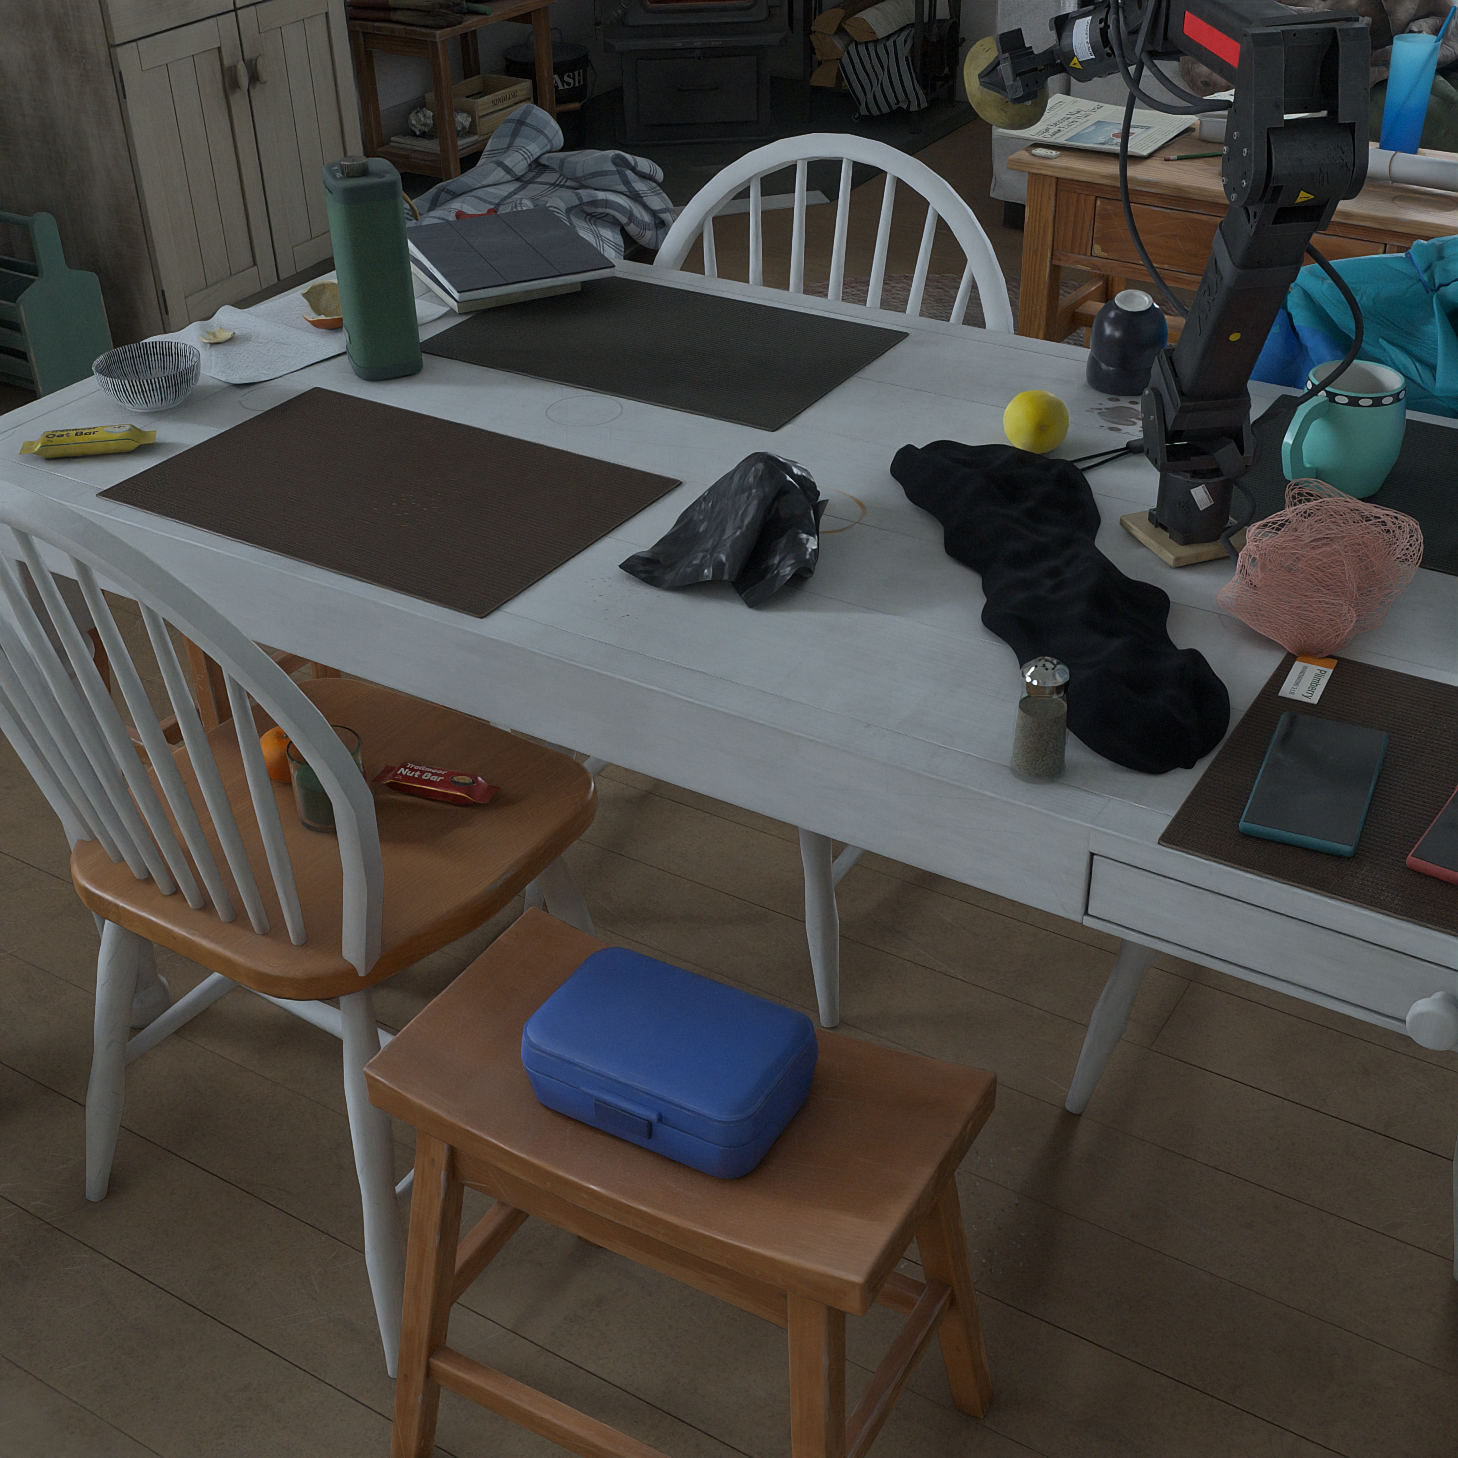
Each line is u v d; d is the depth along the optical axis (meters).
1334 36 1.283
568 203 4.268
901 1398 1.745
